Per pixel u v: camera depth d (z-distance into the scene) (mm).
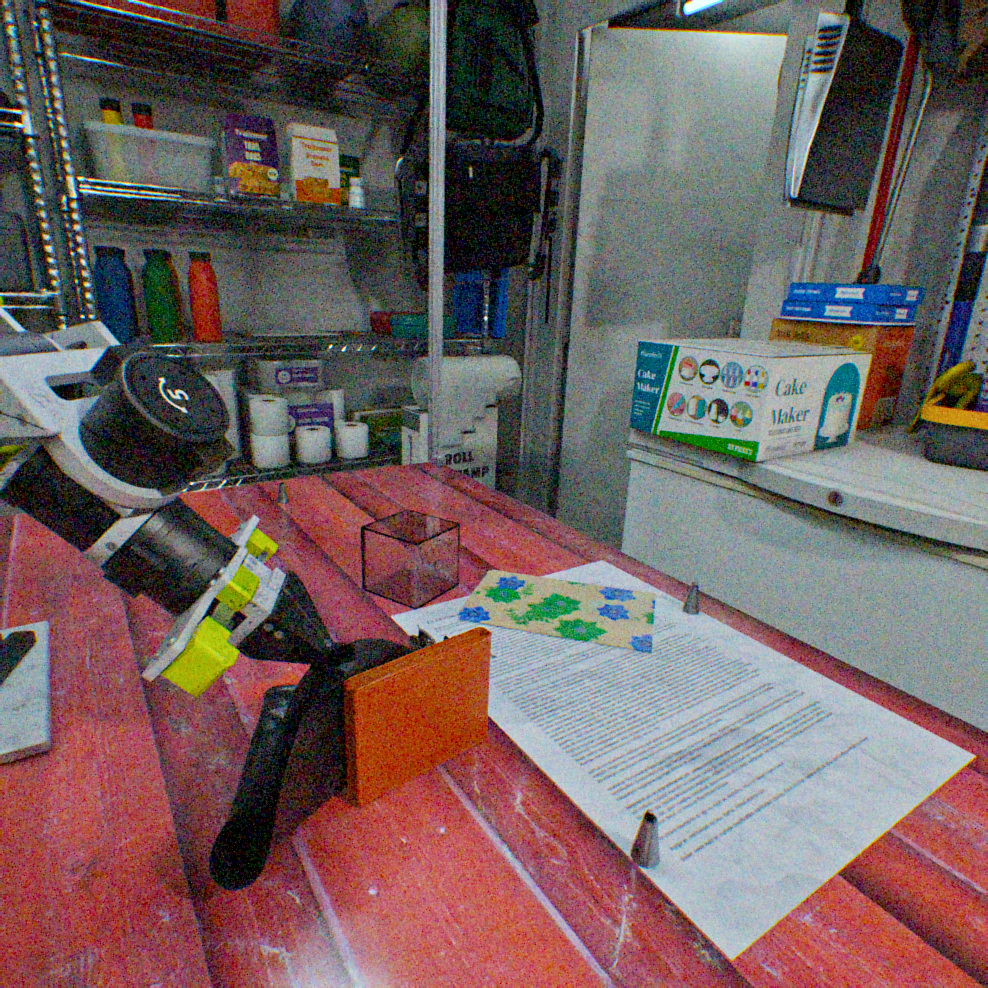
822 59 1135
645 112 2170
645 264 2325
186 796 424
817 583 942
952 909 366
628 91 2150
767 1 2189
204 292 1740
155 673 314
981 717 792
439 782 445
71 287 1914
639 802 434
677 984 321
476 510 984
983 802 446
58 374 331
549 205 1979
